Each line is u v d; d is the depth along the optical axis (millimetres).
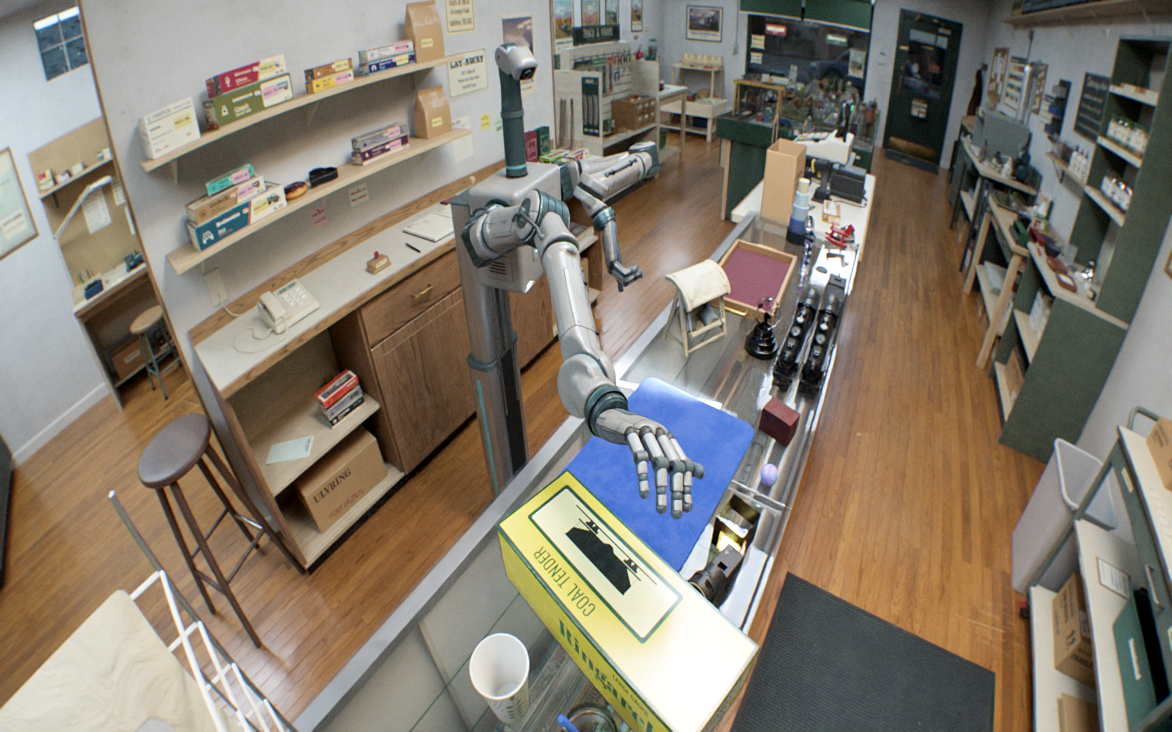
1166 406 1127
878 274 3741
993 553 1713
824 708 1392
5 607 1407
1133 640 765
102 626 220
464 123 2410
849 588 1723
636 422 589
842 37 7020
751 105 4333
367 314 1751
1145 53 1293
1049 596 1346
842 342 2995
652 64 4946
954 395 2538
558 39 6618
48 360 2362
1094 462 1390
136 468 2270
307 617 1698
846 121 2309
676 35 9057
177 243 1358
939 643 1478
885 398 2559
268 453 1736
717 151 6631
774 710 1415
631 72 5132
